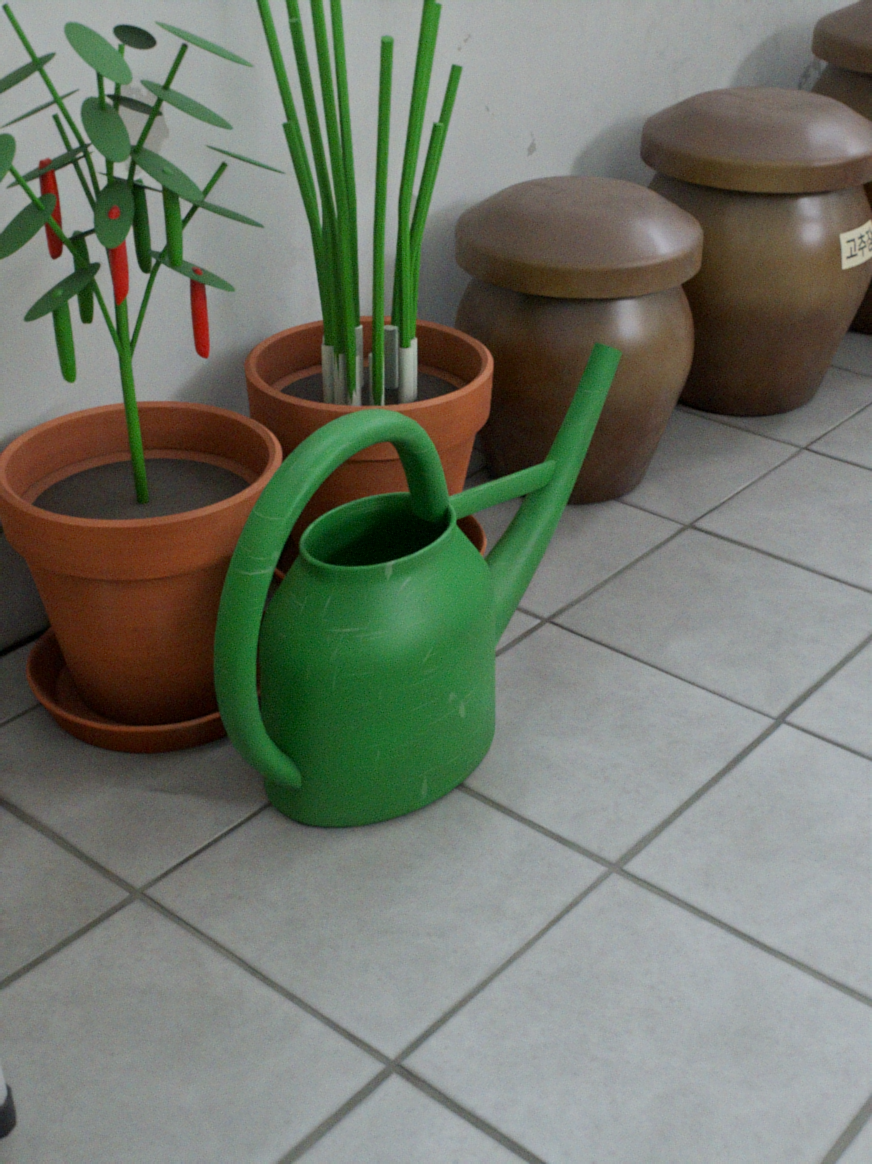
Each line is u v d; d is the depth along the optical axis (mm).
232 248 1156
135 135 1051
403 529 995
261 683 930
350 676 890
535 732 1036
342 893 896
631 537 1274
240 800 970
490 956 853
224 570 966
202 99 1085
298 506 841
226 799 971
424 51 1001
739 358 1430
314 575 894
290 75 1143
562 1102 765
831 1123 755
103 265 1067
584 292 1188
